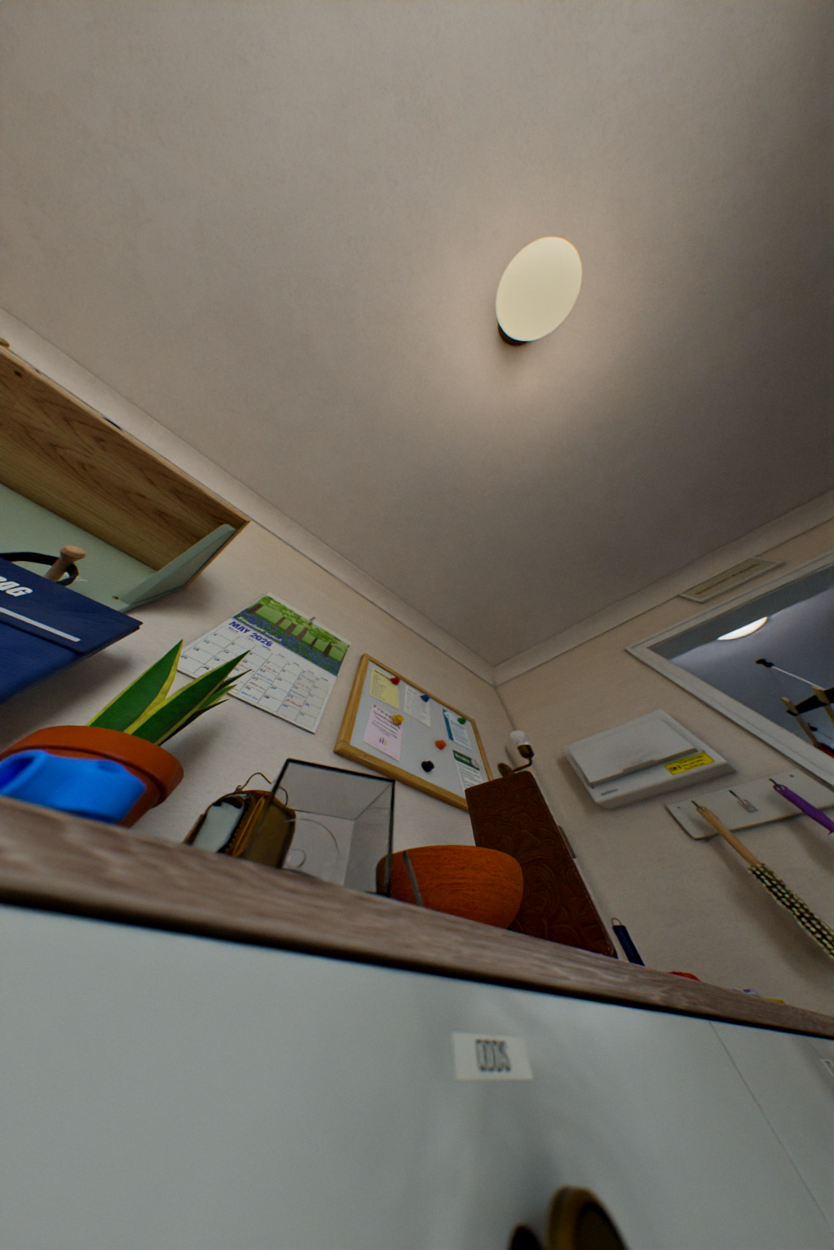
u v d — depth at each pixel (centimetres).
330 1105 9.2
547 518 127.4
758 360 99.4
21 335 94.7
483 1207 9.7
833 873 61.1
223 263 87.4
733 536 131.8
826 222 83.4
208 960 9.8
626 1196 12.4
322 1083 9.5
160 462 50.2
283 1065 9.2
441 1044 12.1
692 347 97.6
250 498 121.6
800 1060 29.7
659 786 85.6
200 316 93.4
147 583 50.9
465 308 92.6
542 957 18.1
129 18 67.1
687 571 139.7
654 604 143.3
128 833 10.5
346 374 101.2
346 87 71.9
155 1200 6.7
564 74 71.0
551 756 118.7
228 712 49.5
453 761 81.5
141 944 9.2
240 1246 7.0
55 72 70.7
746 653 168.3
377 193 80.5
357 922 13.1
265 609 77.6
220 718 47.8
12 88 71.9
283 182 79.5
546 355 98.6
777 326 95.0
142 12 66.8
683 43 68.9
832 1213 18.6
